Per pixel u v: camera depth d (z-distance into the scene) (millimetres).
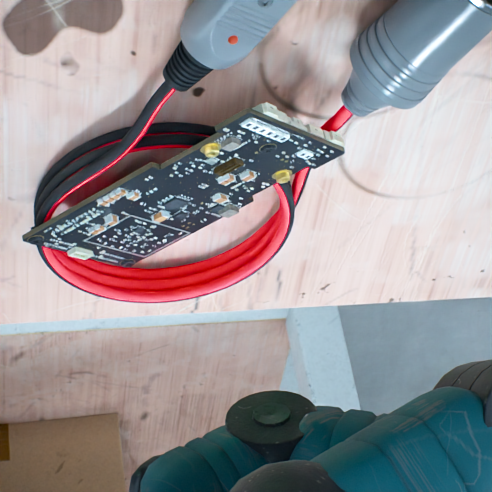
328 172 458
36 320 498
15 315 494
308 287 507
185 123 421
